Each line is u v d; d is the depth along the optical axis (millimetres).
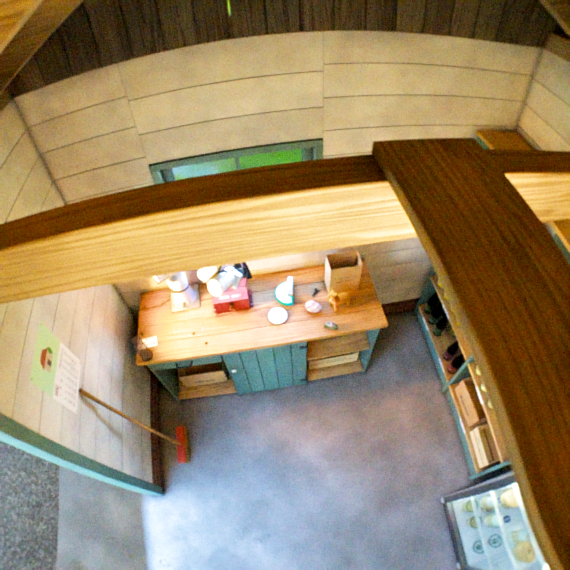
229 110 1624
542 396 307
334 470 2604
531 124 1720
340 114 1726
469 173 518
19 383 1211
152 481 2387
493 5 1265
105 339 2178
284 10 1267
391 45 1441
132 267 604
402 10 1295
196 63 1405
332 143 1860
